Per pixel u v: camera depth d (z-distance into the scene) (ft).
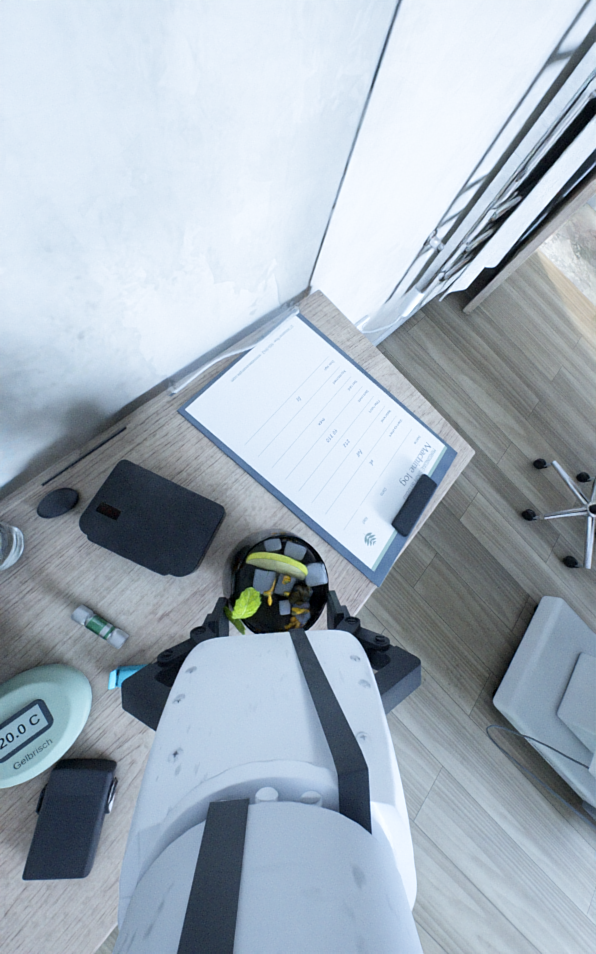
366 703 0.407
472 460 4.658
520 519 4.588
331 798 0.269
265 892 0.191
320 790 0.268
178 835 0.259
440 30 0.850
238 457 1.178
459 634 3.851
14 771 0.750
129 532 0.925
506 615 4.091
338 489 1.243
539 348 5.820
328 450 1.279
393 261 2.227
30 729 0.776
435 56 0.918
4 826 0.763
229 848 0.212
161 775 0.318
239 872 0.198
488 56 1.115
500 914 3.111
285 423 1.263
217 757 0.328
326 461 1.264
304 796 0.284
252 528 1.129
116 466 0.977
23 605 0.899
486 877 3.177
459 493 4.433
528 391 5.405
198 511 0.979
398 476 1.331
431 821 3.198
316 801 0.284
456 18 0.857
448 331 5.297
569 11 1.279
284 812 0.238
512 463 4.849
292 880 0.197
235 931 0.174
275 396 1.285
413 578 3.900
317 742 0.342
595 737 3.089
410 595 3.828
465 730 3.547
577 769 3.340
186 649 0.609
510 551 4.386
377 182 1.242
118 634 0.909
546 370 5.694
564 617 3.838
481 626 3.956
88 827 0.768
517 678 3.552
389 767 0.327
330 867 0.210
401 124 1.060
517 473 4.819
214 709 0.395
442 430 1.477
